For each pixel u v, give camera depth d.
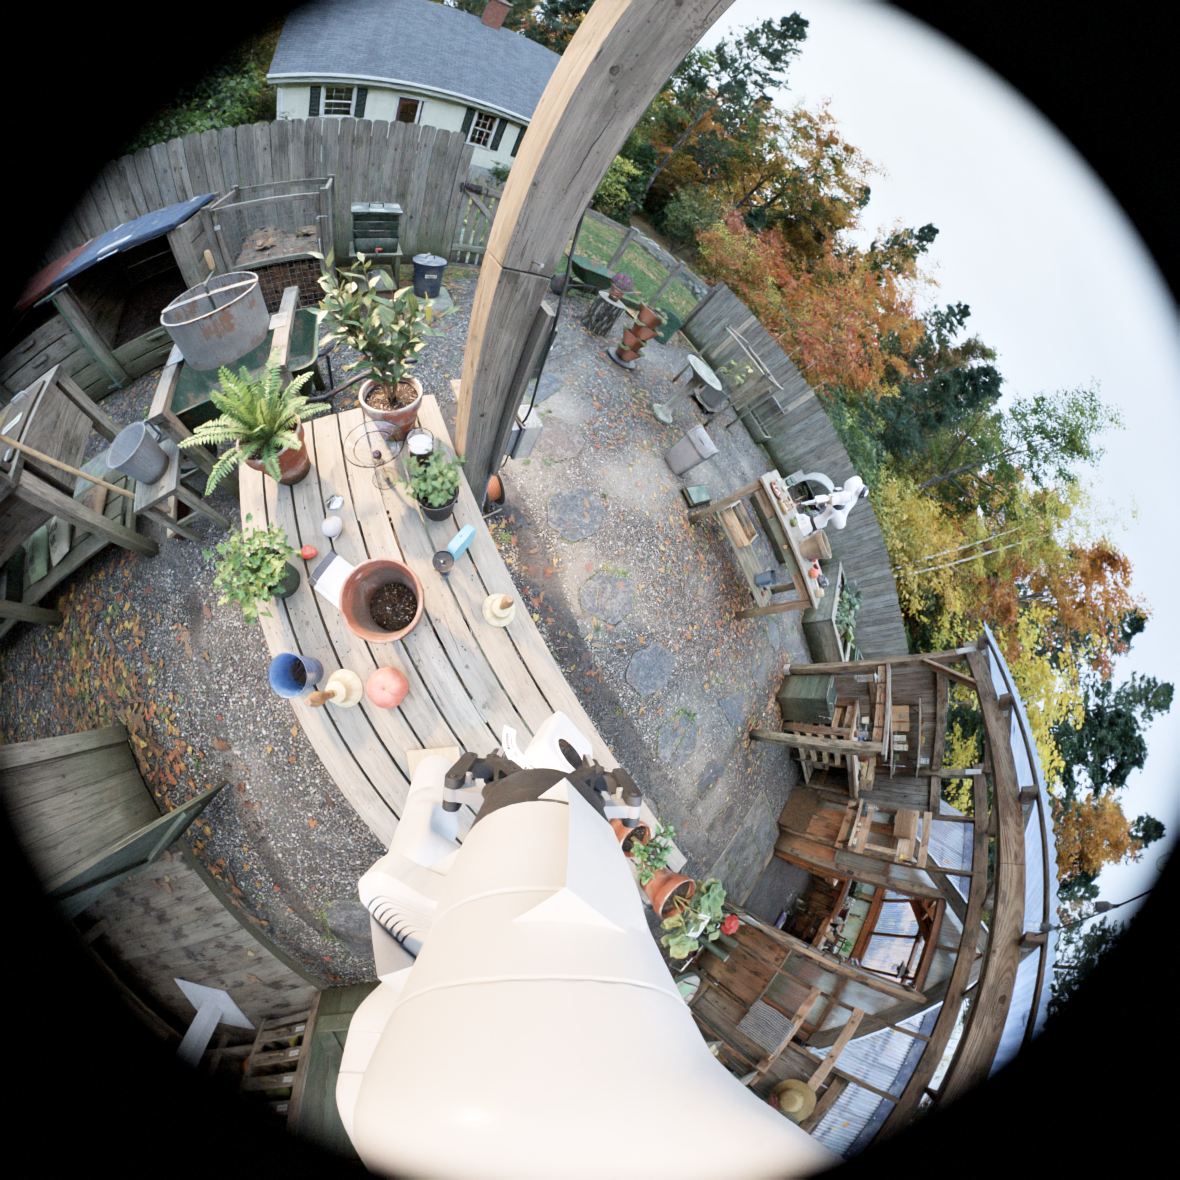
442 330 1.583
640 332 2.287
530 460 1.686
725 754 1.908
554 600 1.526
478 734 0.498
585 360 2.367
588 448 1.997
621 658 1.646
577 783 0.117
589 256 3.943
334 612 0.409
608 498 1.955
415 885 0.053
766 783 2.127
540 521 1.619
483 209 1.312
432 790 0.302
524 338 0.367
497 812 0.080
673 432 2.759
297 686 0.310
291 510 0.387
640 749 1.531
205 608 0.521
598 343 2.631
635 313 3.703
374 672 0.392
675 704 1.769
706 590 2.268
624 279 2.112
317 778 0.656
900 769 1.623
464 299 1.795
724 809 1.746
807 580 1.710
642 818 0.616
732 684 2.157
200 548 0.536
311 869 0.446
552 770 0.123
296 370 0.534
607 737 1.453
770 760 2.241
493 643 0.574
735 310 3.643
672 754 1.645
